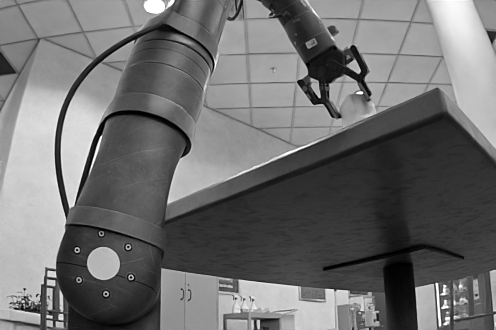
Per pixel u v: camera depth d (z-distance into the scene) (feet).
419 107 1.184
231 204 1.771
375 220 2.044
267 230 2.153
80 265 1.022
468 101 9.345
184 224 2.042
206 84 1.449
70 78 15.103
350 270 3.224
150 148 1.208
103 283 1.014
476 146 1.301
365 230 2.212
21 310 9.886
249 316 15.180
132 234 1.080
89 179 1.153
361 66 2.525
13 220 12.075
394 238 2.416
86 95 15.425
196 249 2.541
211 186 1.832
